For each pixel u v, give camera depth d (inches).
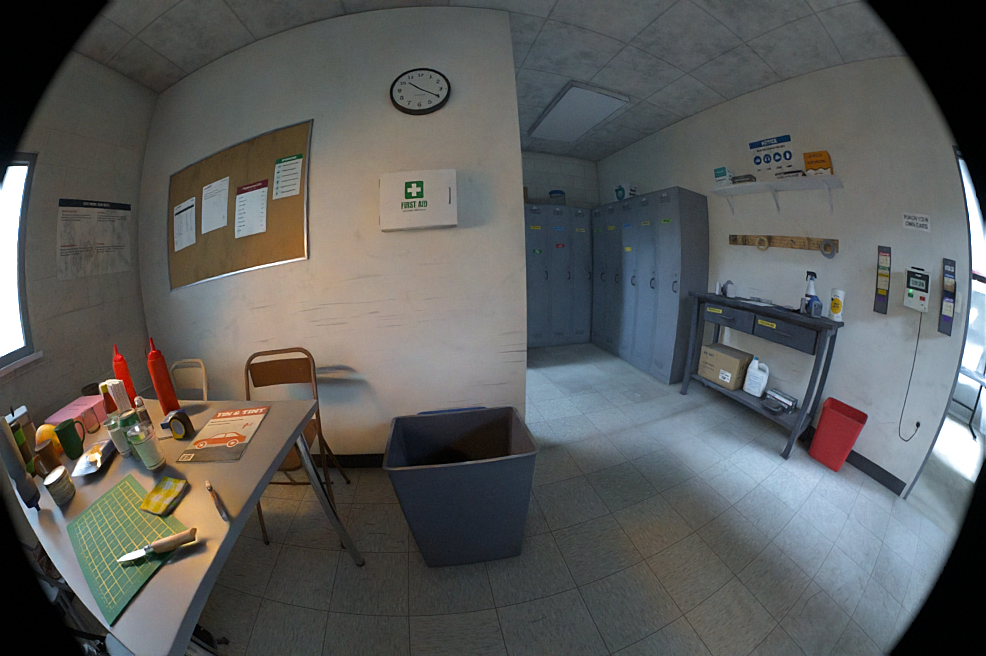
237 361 45.31
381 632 21.37
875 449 18.42
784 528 23.72
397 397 54.14
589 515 42.32
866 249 21.57
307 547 32.96
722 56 30.11
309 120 35.74
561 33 41.07
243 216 38.13
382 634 21.09
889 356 17.60
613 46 42.44
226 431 18.84
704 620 16.84
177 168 29.33
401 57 35.50
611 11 29.42
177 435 15.72
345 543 29.89
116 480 7.24
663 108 68.18
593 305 142.22
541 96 75.92
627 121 85.54
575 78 61.93
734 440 52.85
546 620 23.96
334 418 52.79
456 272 50.14
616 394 88.16
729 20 17.17
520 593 28.76
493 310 53.17
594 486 49.52
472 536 31.84
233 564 23.92
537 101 79.80
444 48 36.31
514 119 43.77
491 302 52.71
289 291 44.77
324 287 46.13
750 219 58.88
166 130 24.07
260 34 22.66
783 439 45.98
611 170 130.29
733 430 56.91
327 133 37.99
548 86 68.75
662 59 41.81
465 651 19.94
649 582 26.26
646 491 45.24
